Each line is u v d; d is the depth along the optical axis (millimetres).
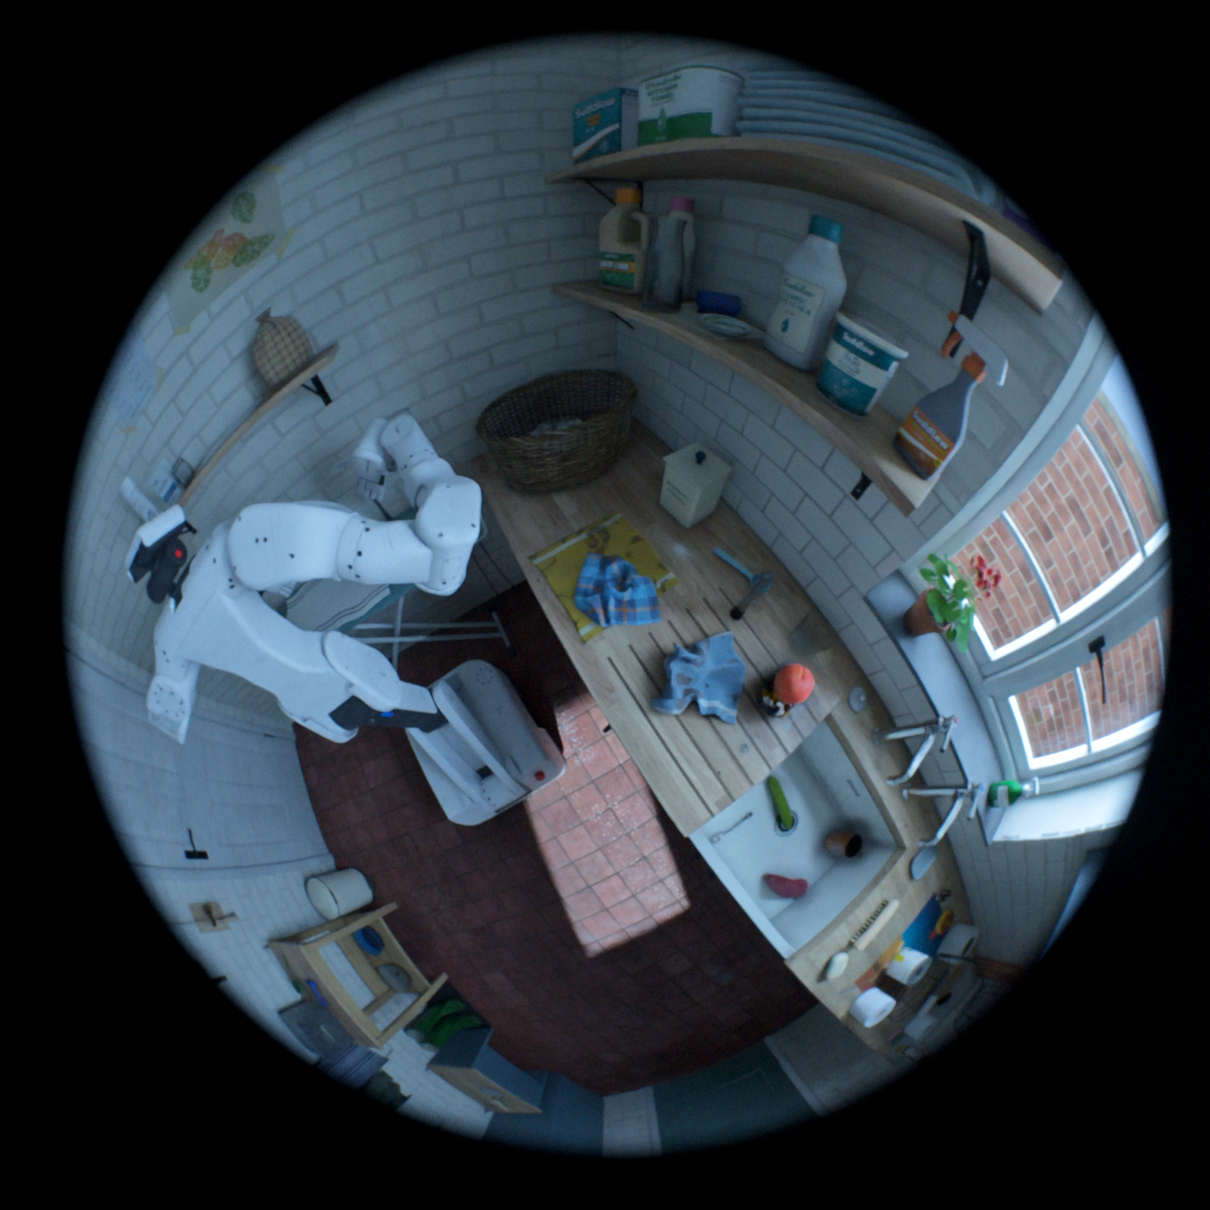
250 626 272
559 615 748
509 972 813
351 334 434
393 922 858
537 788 1119
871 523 506
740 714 646
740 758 603
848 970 276
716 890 1084
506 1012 637
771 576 569
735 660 690
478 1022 530
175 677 148
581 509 888
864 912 373
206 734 552
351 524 306
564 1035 566
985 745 379
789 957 371
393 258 340
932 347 218
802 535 702
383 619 1325
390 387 628
